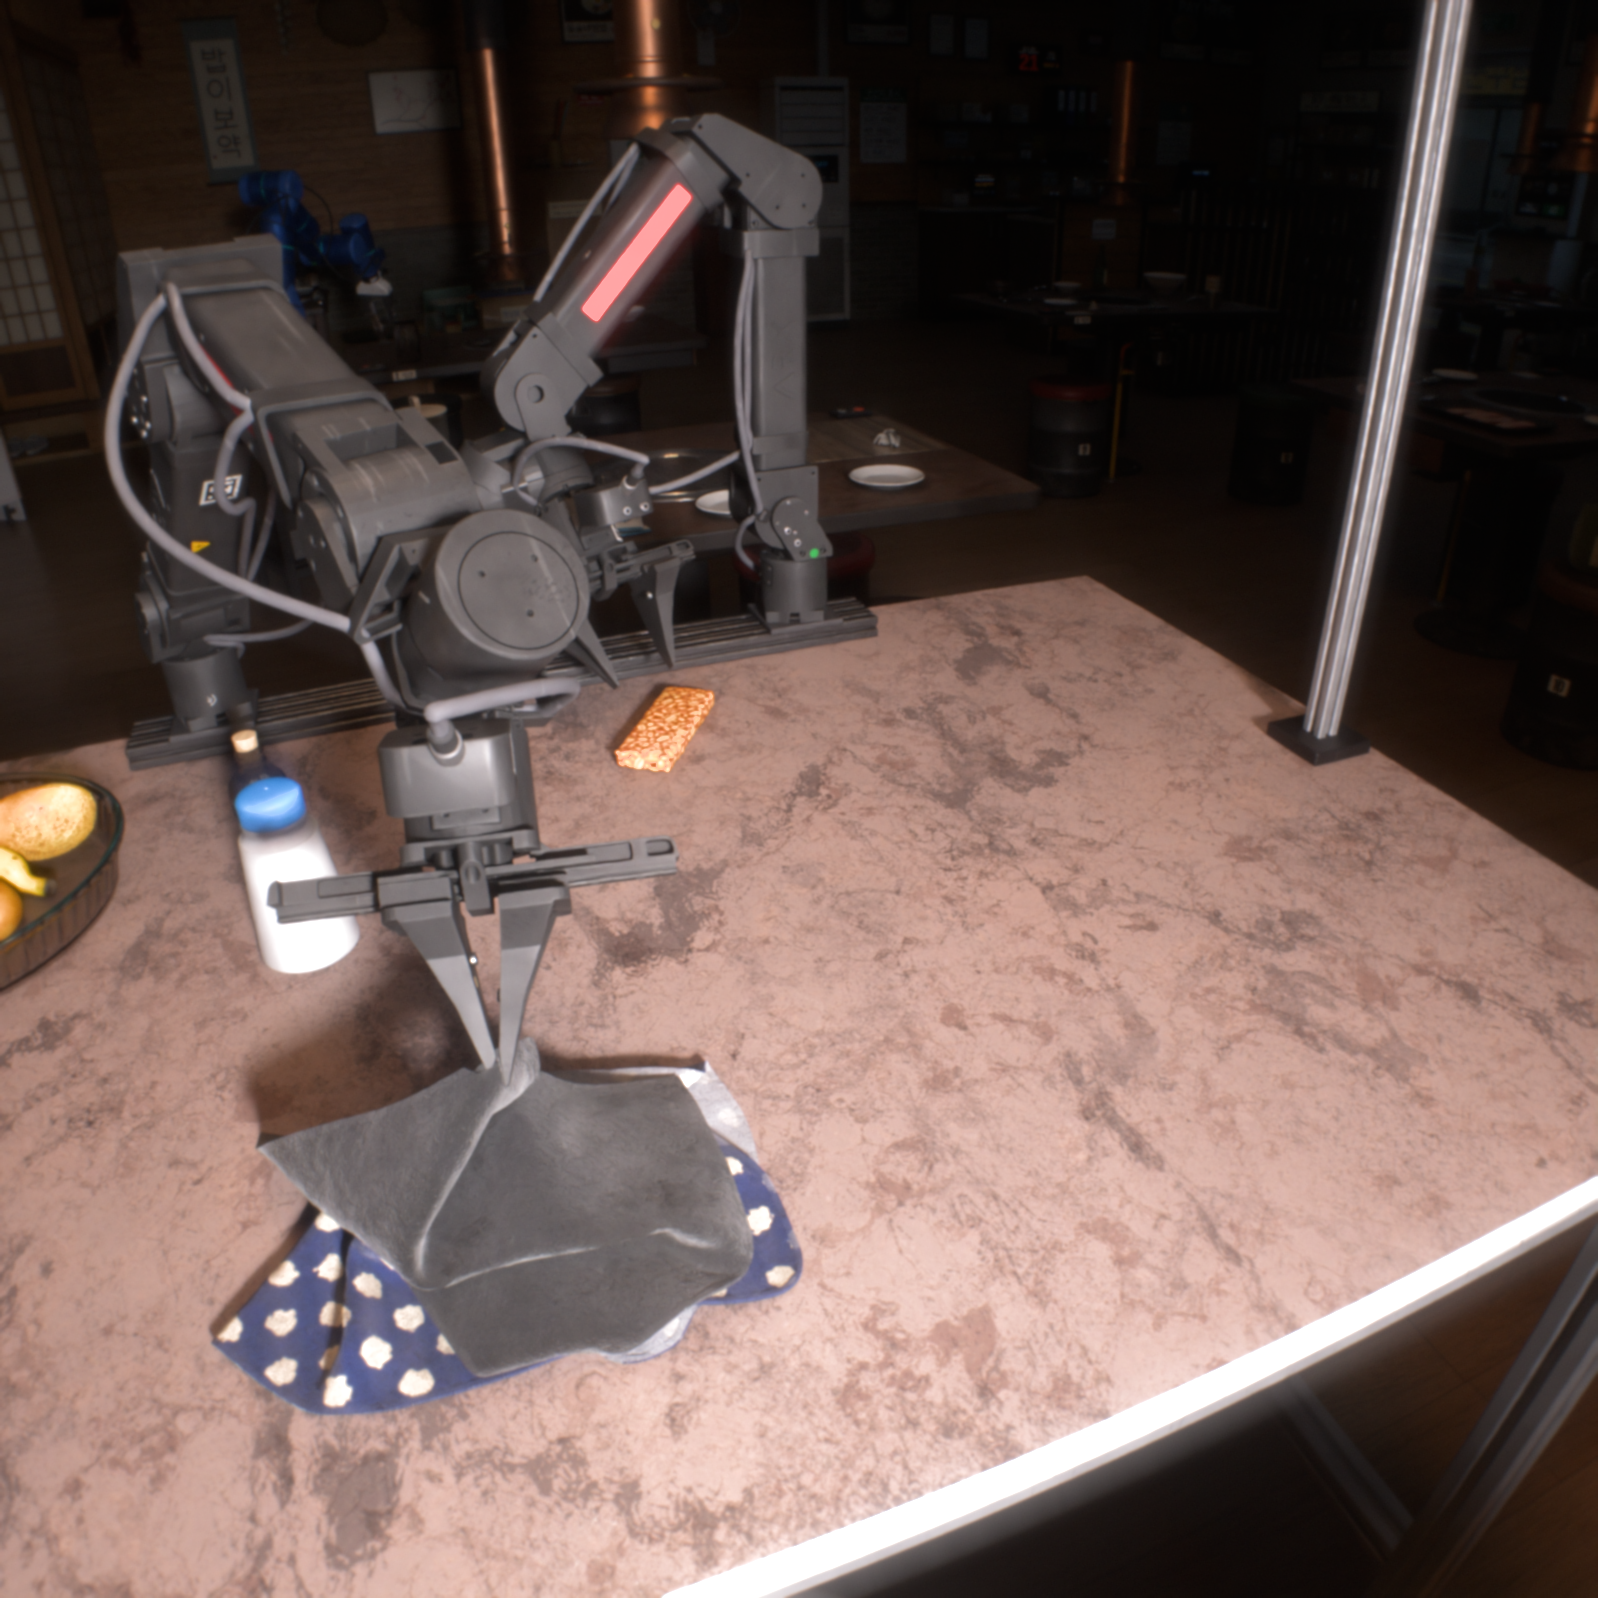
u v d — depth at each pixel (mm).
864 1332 455
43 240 5379
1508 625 3368
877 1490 396
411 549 444
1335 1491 1005
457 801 394
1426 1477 1189
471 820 458
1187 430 5660
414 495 475
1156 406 6169
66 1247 485
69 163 5907
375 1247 444
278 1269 469
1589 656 2469
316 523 465
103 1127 550
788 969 661
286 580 3599
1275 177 9510
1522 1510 1144
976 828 787
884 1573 1136
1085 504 4481
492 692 366
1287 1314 452
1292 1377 1089
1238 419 4476
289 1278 467
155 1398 422
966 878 736
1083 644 1059
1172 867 741
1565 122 6939
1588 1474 1171
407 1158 449
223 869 757
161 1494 388
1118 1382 430
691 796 831
